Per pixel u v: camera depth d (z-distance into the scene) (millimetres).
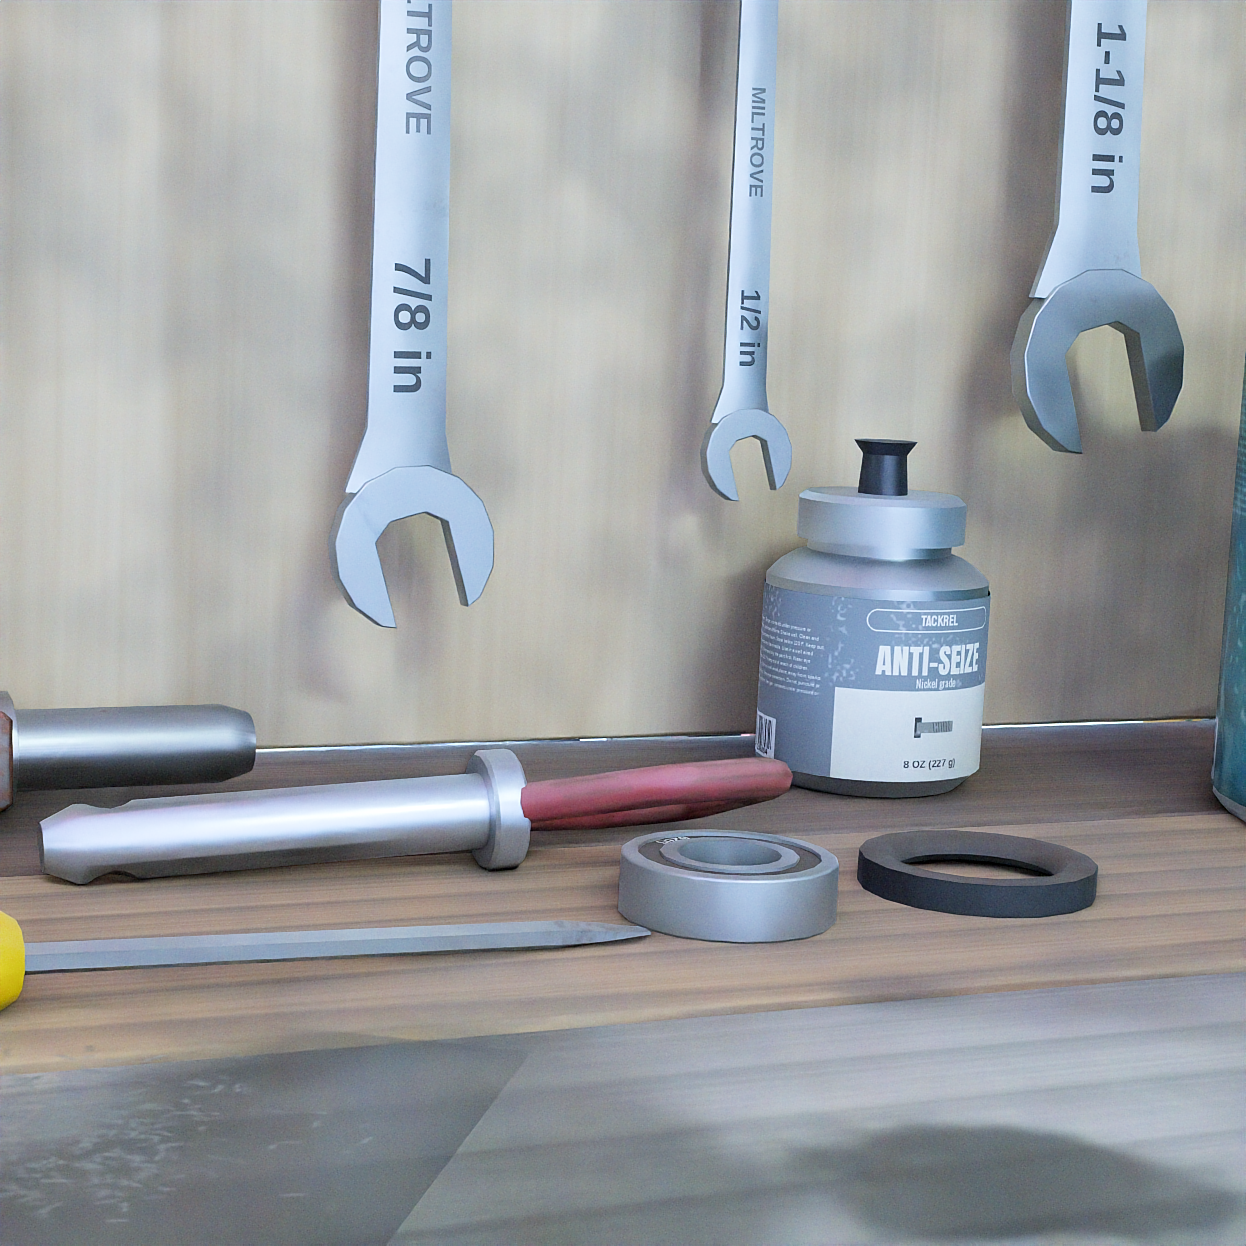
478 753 601
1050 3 799
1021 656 832
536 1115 425
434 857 611
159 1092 424
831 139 775
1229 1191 403
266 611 723
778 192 770
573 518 758
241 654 722
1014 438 818
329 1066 442
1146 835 677
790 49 764
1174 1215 389
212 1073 436
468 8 721
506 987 500
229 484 713
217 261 702
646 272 756
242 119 699
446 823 588
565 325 748
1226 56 830
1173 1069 468
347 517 684
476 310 735
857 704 703
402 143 679
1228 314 845
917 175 789
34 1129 406
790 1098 440
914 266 793
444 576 744
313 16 703
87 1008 472
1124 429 835
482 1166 396
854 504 706
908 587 699
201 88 693
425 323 687
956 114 791
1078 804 718
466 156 727
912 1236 377
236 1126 409
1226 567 861
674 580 775
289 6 699
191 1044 453
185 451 706
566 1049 462
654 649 776
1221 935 570
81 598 700
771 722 722
